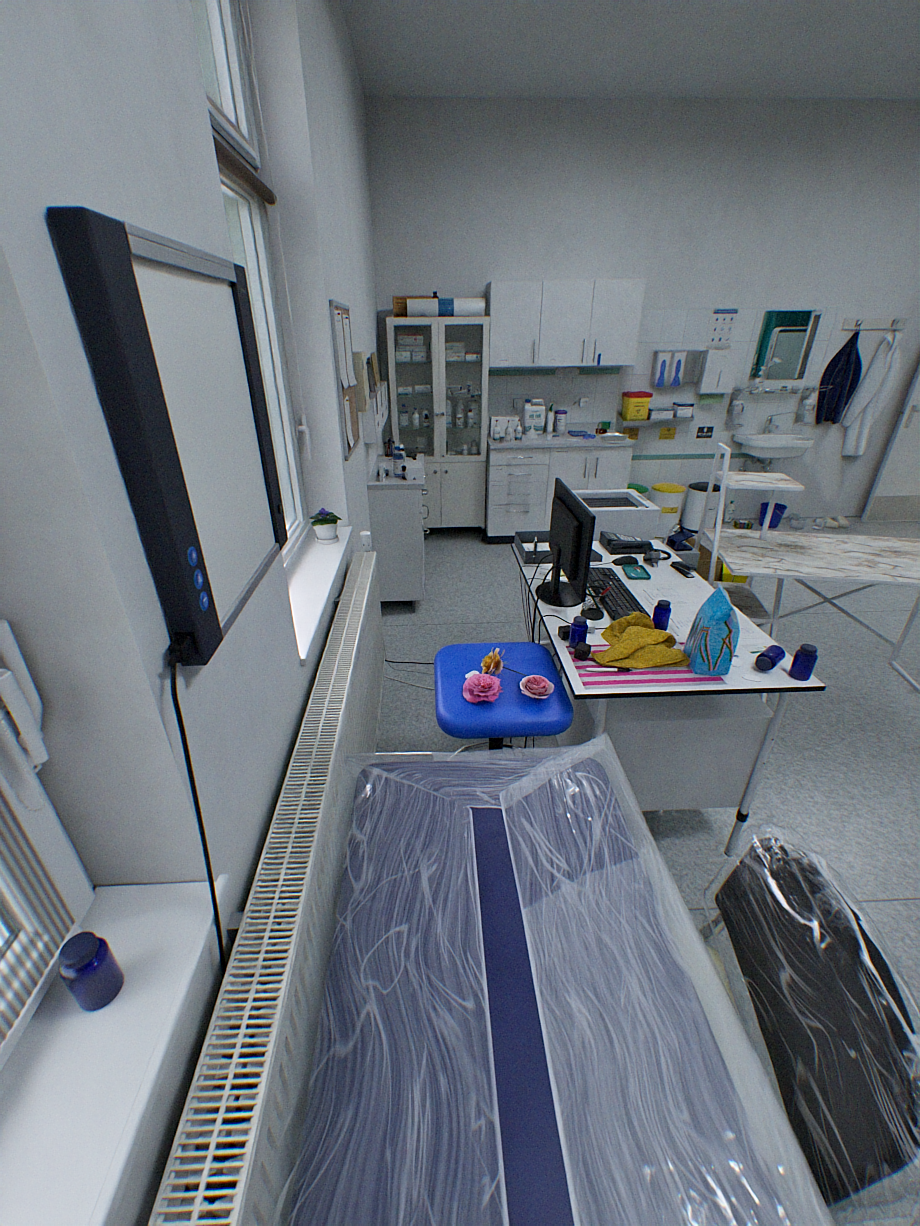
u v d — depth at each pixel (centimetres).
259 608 111.6
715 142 393.7
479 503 471.7
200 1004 78.9
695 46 312.4
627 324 418.5
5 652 61.5
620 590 201.3
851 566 240.6
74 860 76.8
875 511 518.0
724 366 454.2
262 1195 66.7
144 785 75.2
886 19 287.3
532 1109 73.8
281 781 124.0
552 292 406.0
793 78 353.7
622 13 279.1
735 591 289.4
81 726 69.9
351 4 268.9
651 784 177.8
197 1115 64.8
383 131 382.8
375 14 277.5
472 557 453.1
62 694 67.4
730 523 525.8
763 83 360.4
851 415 483.5
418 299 399.0
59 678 66.2
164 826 79.2
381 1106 74.4
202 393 78.3
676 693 148.1
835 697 276.0
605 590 180.9
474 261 422.3
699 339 455.0
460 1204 65.9
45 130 51.2
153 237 62.9
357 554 229.4
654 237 419.8
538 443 432.9
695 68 338.7
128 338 57.3
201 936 77.4
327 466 228.6
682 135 391.0
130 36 67.1
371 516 330.3
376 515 330.1
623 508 258.5
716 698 174.7
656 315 445.0
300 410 217.6
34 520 56.8
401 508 328.7
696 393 472.2
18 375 50.2
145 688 67.5
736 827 186.7
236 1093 66.7
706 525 495.9
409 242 414.6
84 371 56.1
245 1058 69.9
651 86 362.9
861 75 350.6
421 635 337.0
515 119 382.8
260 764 109.3
